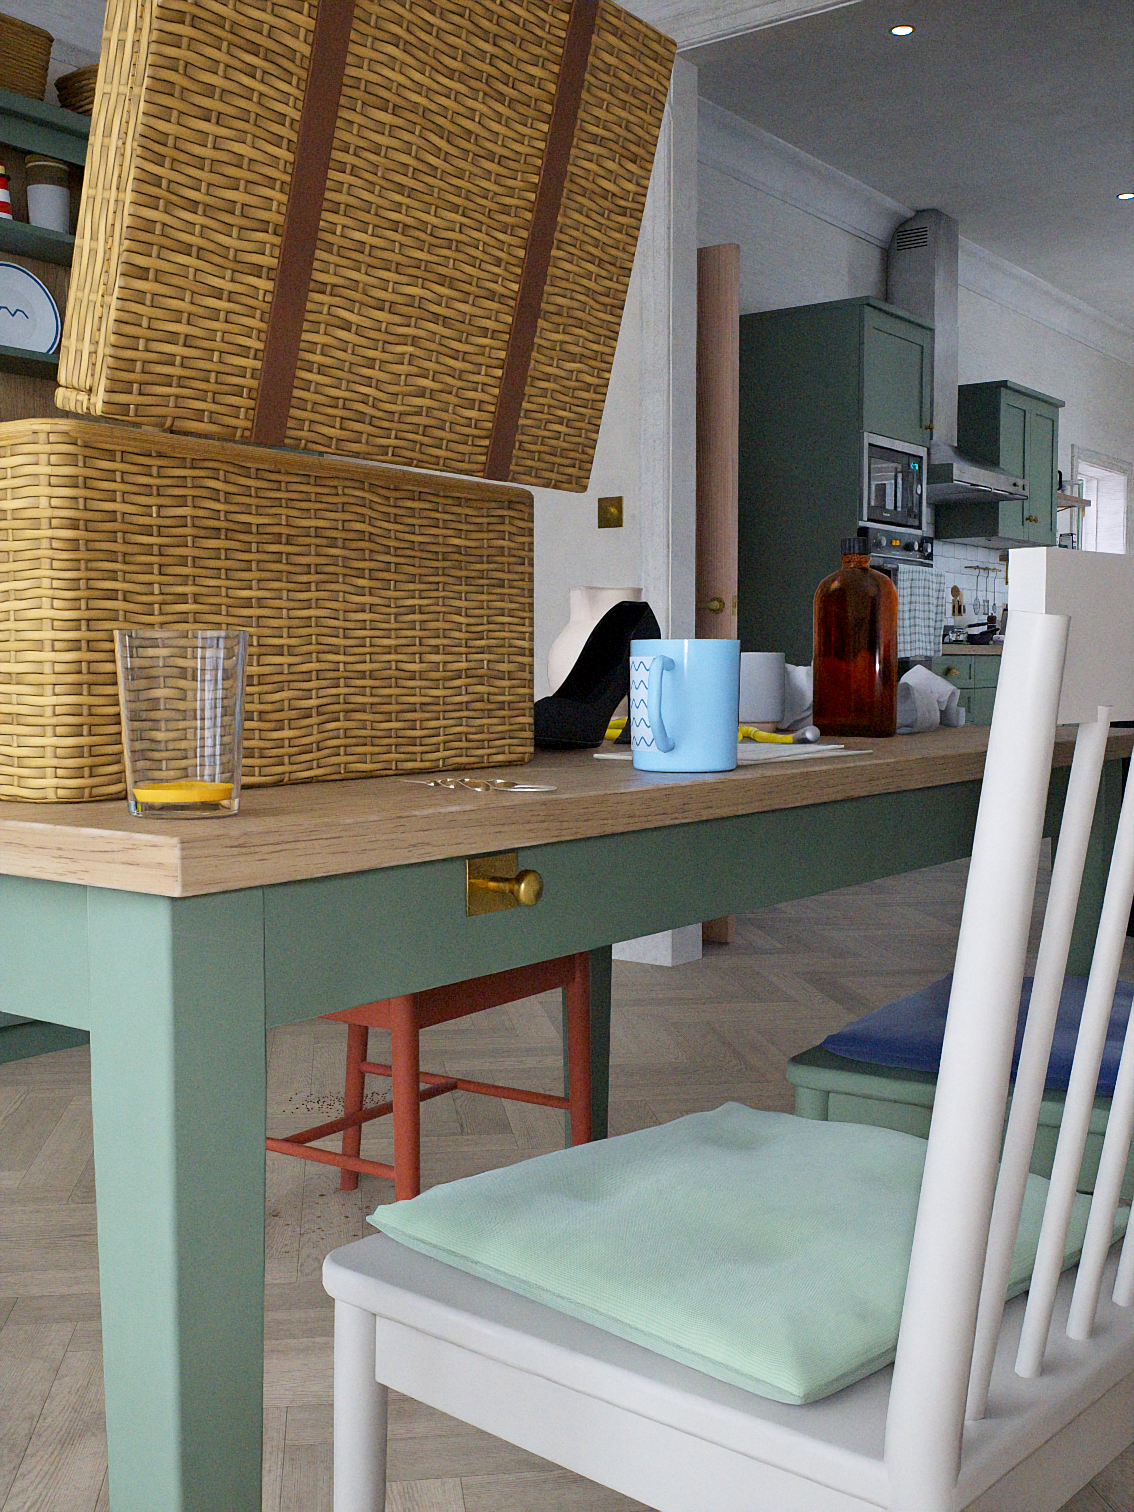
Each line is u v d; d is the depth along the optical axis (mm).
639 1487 845
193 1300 789
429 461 1050
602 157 1107
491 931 998
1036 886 5899
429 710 1127
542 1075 3189
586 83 1071
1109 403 9930
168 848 718
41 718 874
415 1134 1923
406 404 1017
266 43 851
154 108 806
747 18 4053
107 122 815
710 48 4171
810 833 1332
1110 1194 858
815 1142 1103
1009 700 677
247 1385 821
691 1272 884
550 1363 866
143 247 824
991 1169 706
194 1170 785
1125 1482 1602
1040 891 5769
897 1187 1025
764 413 6176
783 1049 3404
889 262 7344
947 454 7023
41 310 3722
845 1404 798
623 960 4428
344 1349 986
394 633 1094
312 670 1029
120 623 901
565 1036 2379
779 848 1291
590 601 1865
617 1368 841
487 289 1049
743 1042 3467
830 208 6849
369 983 911
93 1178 2551
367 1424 988
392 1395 1794
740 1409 793
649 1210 970
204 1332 796
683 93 4251
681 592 4338
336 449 978
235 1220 808
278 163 880
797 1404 778
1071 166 6593
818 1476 758
